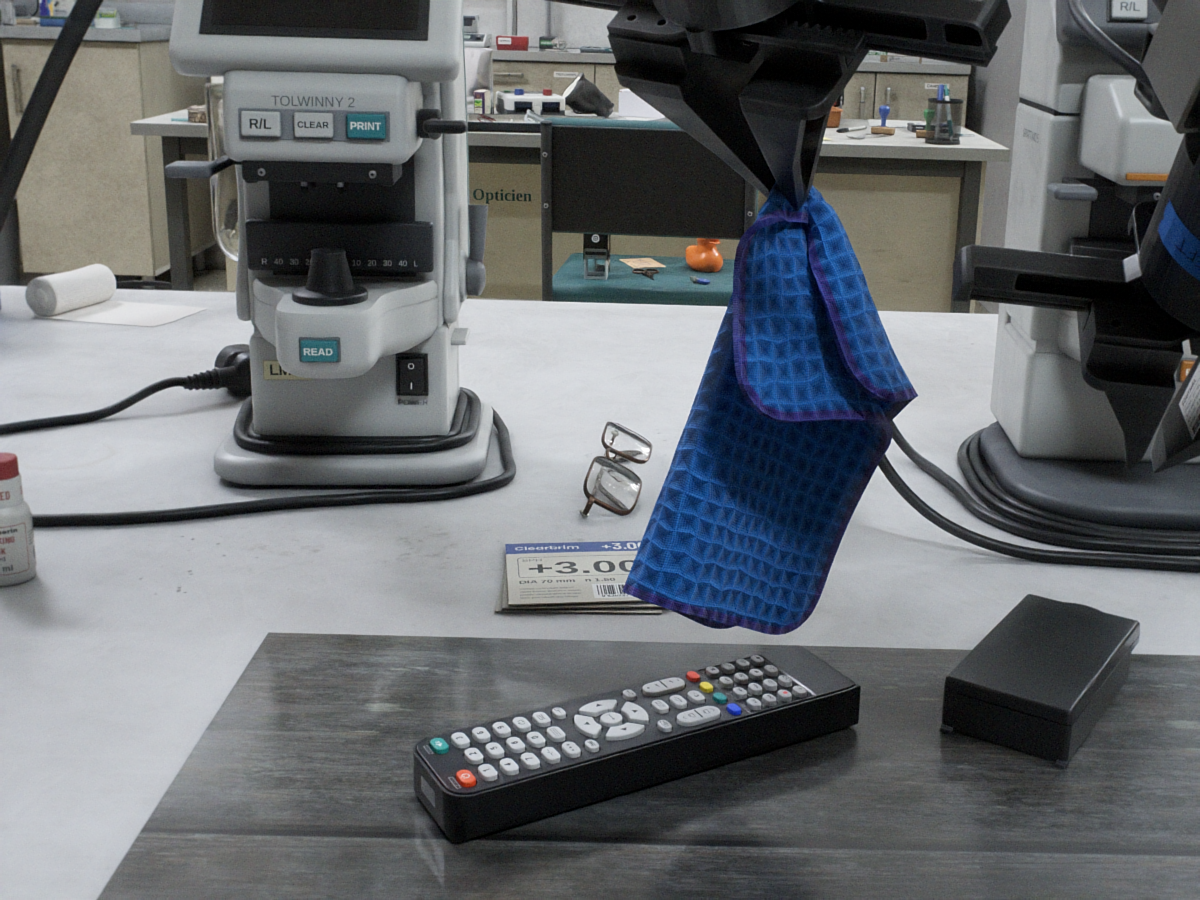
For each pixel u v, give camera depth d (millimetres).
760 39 444
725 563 547
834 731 611
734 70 483
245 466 873
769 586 572
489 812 521
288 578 752
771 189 511
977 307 4933
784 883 505
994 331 1371
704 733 566
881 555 809
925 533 845
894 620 725
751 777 573
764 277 514
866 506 886
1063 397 911
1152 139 780
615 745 552
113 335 1248
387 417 902
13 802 541
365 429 903
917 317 1421
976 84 5087
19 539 727
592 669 659
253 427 911
